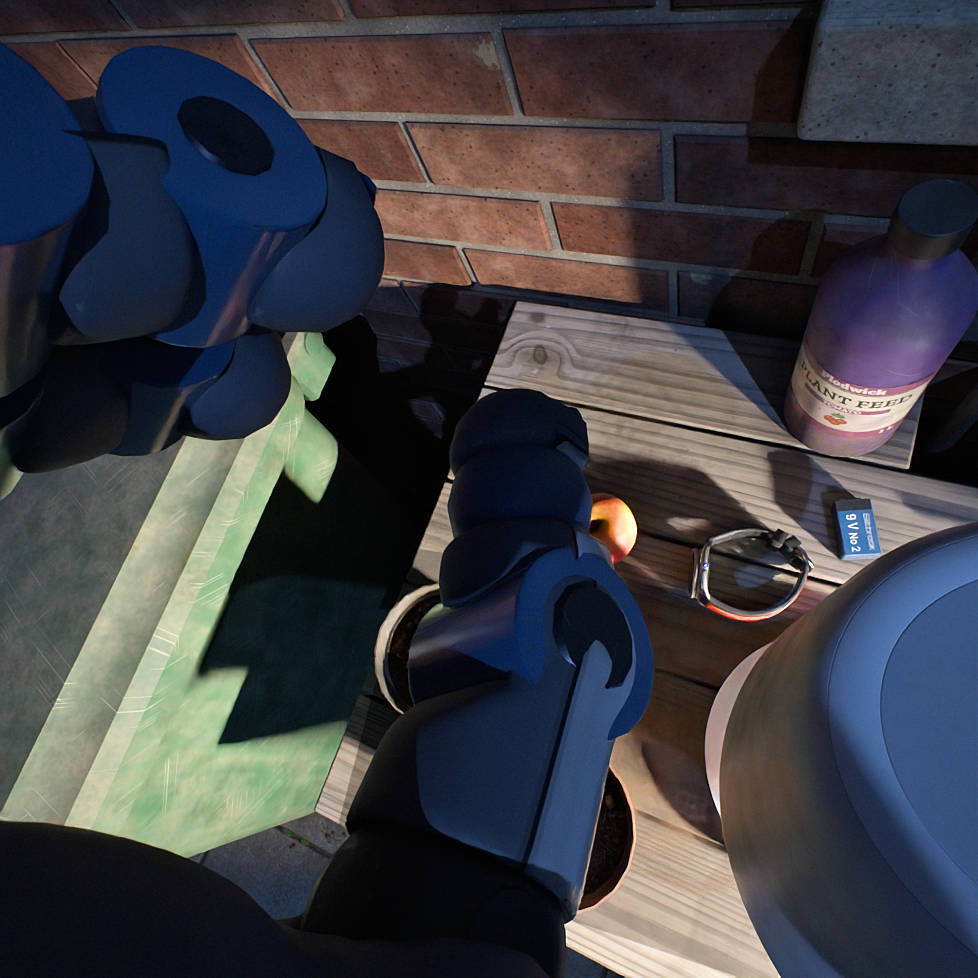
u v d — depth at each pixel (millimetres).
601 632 85
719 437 560
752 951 431
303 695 756
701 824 464
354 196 71
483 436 100
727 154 440
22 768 483
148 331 63
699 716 489
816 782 164
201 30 507
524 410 101
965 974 133
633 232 548
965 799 147
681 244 541
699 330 601
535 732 72
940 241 325
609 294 642
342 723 868
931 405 627
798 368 473
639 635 91
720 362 584
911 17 294
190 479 550
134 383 78
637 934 452
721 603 482
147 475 549
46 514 562
